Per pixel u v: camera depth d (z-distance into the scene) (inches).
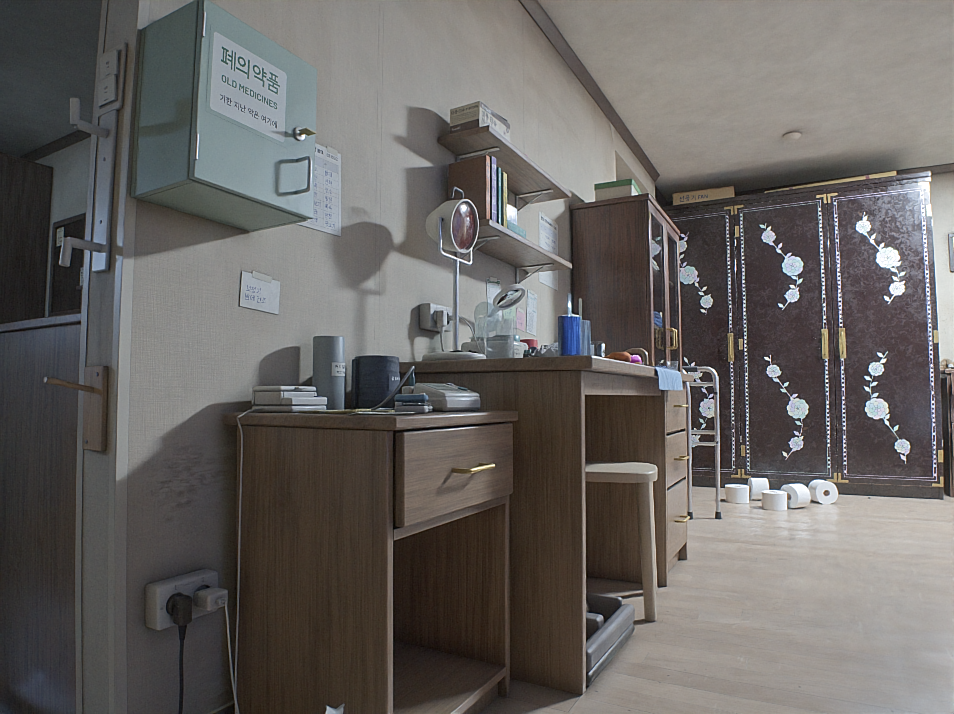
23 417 45.50
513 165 79.29
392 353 63.53
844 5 96.49
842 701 48.50
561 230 108.01
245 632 42.74
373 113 61.72
